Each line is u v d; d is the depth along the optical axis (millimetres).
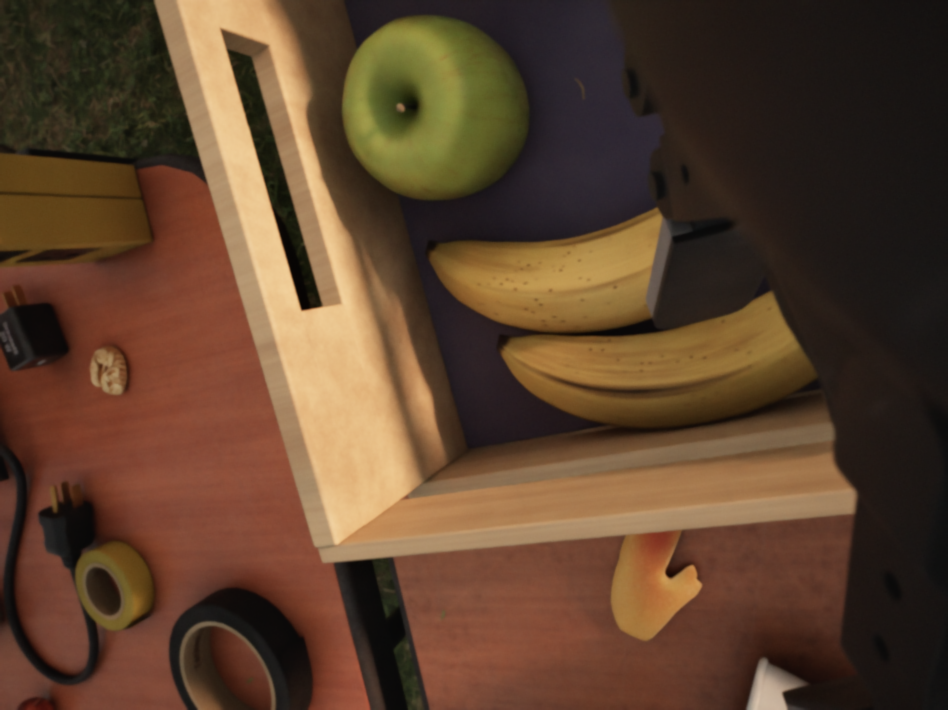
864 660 66
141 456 472
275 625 429
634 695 344
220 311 418
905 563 54
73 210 384
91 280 462
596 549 339
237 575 451
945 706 57
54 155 392
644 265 258
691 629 326
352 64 268
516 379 330
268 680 456
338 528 248
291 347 247
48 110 1524
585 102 294
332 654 427
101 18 1410
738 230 119
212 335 424
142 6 1359
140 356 455
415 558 387
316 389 254
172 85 1361
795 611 304
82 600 498
